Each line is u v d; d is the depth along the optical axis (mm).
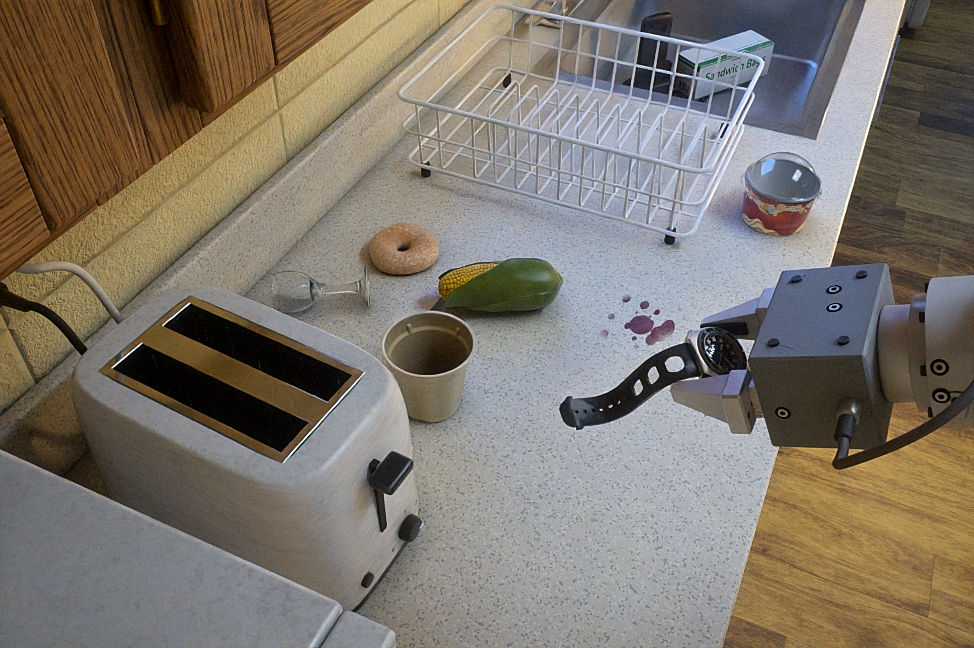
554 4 1561
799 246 1138
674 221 1135
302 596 456
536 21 1509
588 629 754
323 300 1055
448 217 1176
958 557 1794
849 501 1890
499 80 1400
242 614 449
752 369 478
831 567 1774
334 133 1139
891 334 463
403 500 761
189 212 951
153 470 689
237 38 433
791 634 1670
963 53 3397
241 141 997
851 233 2570
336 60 1127
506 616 762
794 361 463
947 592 1736
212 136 949
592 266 1105
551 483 864
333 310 1042
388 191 1218
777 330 487
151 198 891
